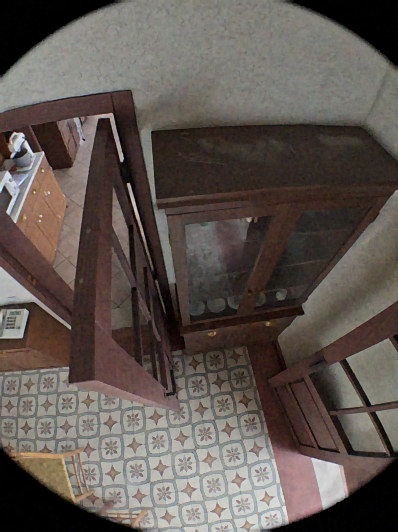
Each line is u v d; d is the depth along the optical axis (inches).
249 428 75.99
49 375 82.92
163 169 28.13
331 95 32.55
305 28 24.56
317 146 32.45
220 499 63.88
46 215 104.80
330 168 29.47
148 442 72.82
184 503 62.97
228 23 23.71
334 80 30.65
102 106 28.83
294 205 31.83
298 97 32.40
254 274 46.24
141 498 63.17
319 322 60.50
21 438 69.63
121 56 24.93
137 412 77.88
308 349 67.57
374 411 36.12
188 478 67.28
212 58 26.85
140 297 38.25
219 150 30.76
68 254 113.99
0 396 76.82
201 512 61.47
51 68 24.01
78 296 15.44
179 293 47.46
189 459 70.45
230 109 32.70
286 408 73.73
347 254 47.22
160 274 64.71
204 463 69.89
